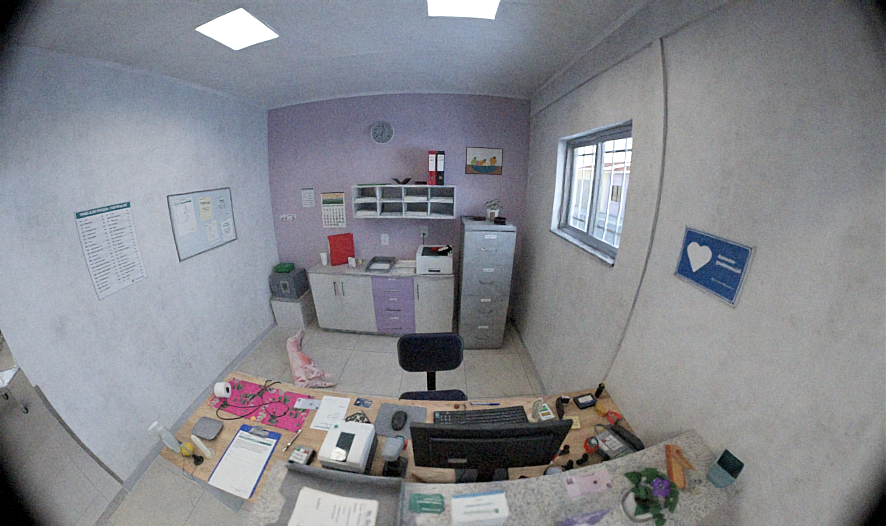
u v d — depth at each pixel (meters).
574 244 1.595
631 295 1.001
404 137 2.467
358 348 2.513
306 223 2.723
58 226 0.397
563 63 1.460
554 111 1.820
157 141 1.027
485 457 0.633
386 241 2.801
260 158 2.323
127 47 0.458
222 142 1.709
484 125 2.443
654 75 0.733
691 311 0.663
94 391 0.495
